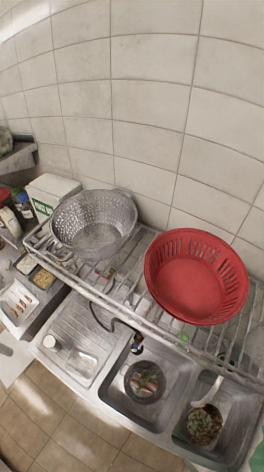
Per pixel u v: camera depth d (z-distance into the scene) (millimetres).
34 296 1091
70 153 550
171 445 698
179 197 474
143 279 880
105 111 387
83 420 1393
